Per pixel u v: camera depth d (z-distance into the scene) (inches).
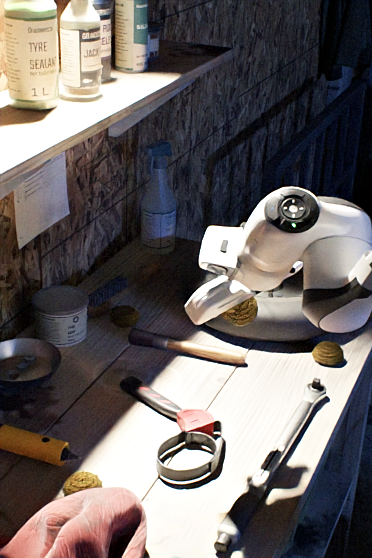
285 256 45.82
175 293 77.37
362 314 44.81
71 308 67.62
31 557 47.75
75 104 59.91
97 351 68.28
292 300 69.26
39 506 52.36
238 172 117.34
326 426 60.39
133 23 66.51
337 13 138.57
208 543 50.03
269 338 68.74
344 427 86.64
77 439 58.27
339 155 131.13
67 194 74.69
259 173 126.56
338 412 61.92
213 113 103.60
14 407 61.31
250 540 50.34
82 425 59.67
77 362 66.78
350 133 136.44
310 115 147.17
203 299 50.04
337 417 61.39
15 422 59.75
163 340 68.04
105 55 64.86
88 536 46.08
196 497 53.49
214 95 102.63
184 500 53.22
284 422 60.67
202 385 64.47
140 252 84.78
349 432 86.65
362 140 165.32
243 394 63.58
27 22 55.35
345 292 43.71
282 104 130.09
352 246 45.68
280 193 44.95
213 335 71.02
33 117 56.88
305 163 111.09
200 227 107.81
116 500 47.98
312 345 70.07
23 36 55.77
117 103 60.45
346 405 63.60
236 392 63.79
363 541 98.69
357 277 42.83
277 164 97.26
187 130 97.08
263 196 98.62
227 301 51.33
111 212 83.47
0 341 69.61
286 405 62.50
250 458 57.02
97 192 79.85
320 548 79.40
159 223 82.62
